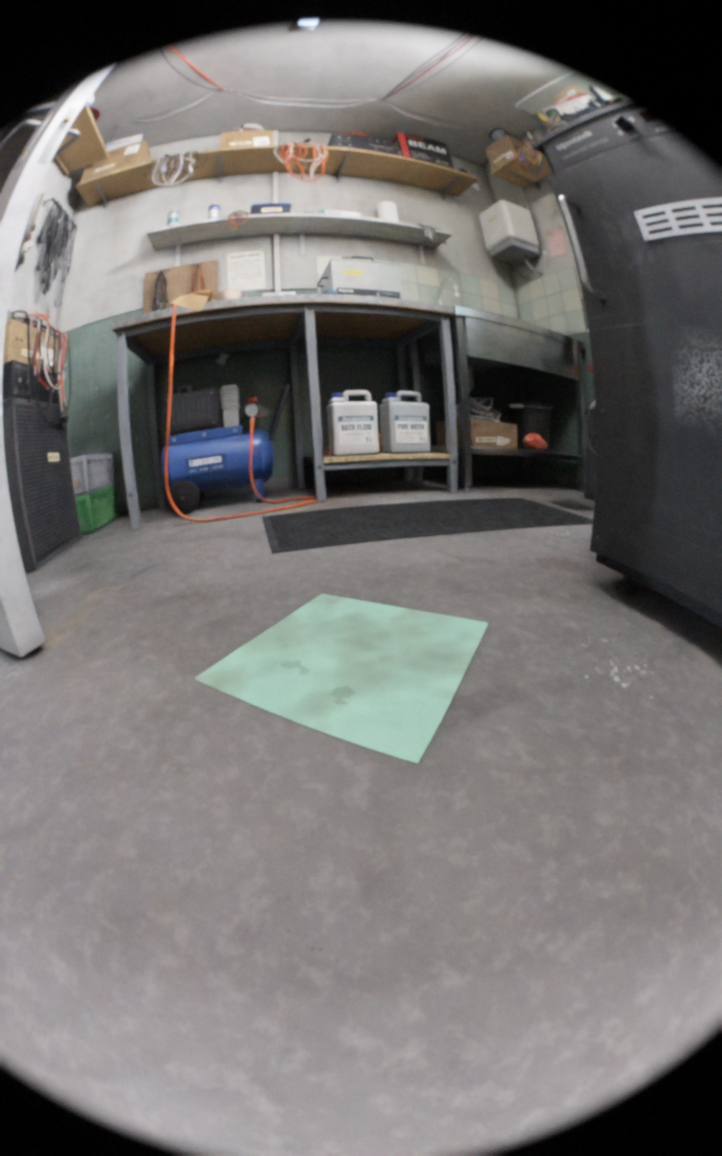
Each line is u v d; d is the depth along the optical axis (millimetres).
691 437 304
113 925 140
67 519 1177
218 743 312
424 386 1915
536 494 1585
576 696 327
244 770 283
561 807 215
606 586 571
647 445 385
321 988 121
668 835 156
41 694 367
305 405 1828
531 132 646
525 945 127
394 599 577
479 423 1604
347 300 1158
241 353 1646
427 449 1561
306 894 181
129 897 163
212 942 144
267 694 374
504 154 831
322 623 515
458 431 1630
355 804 248
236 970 129
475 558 739
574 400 1664
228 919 161
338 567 729
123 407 1152
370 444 1498
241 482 1554
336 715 342
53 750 283
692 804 169
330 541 892
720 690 270
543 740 282
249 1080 58
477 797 241
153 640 495
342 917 165
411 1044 82
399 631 482
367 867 198
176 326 1101
